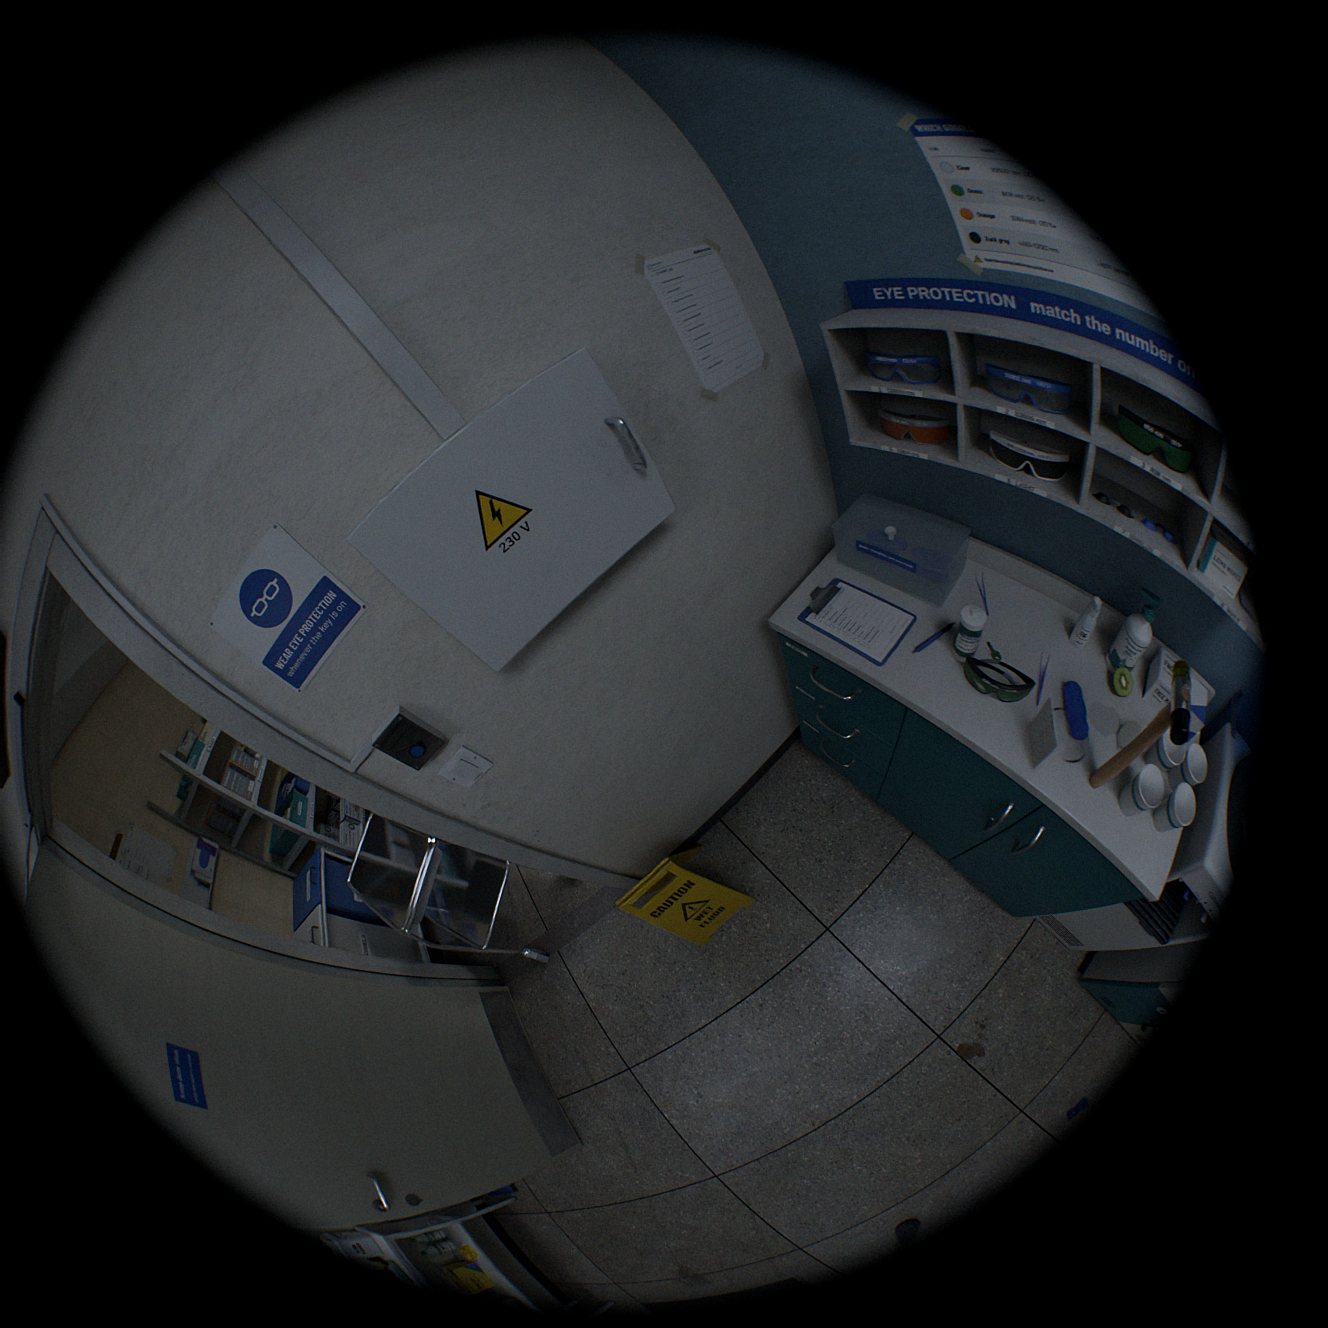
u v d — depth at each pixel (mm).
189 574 305
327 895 1354
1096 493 229
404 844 1256
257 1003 480
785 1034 866
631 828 1190
